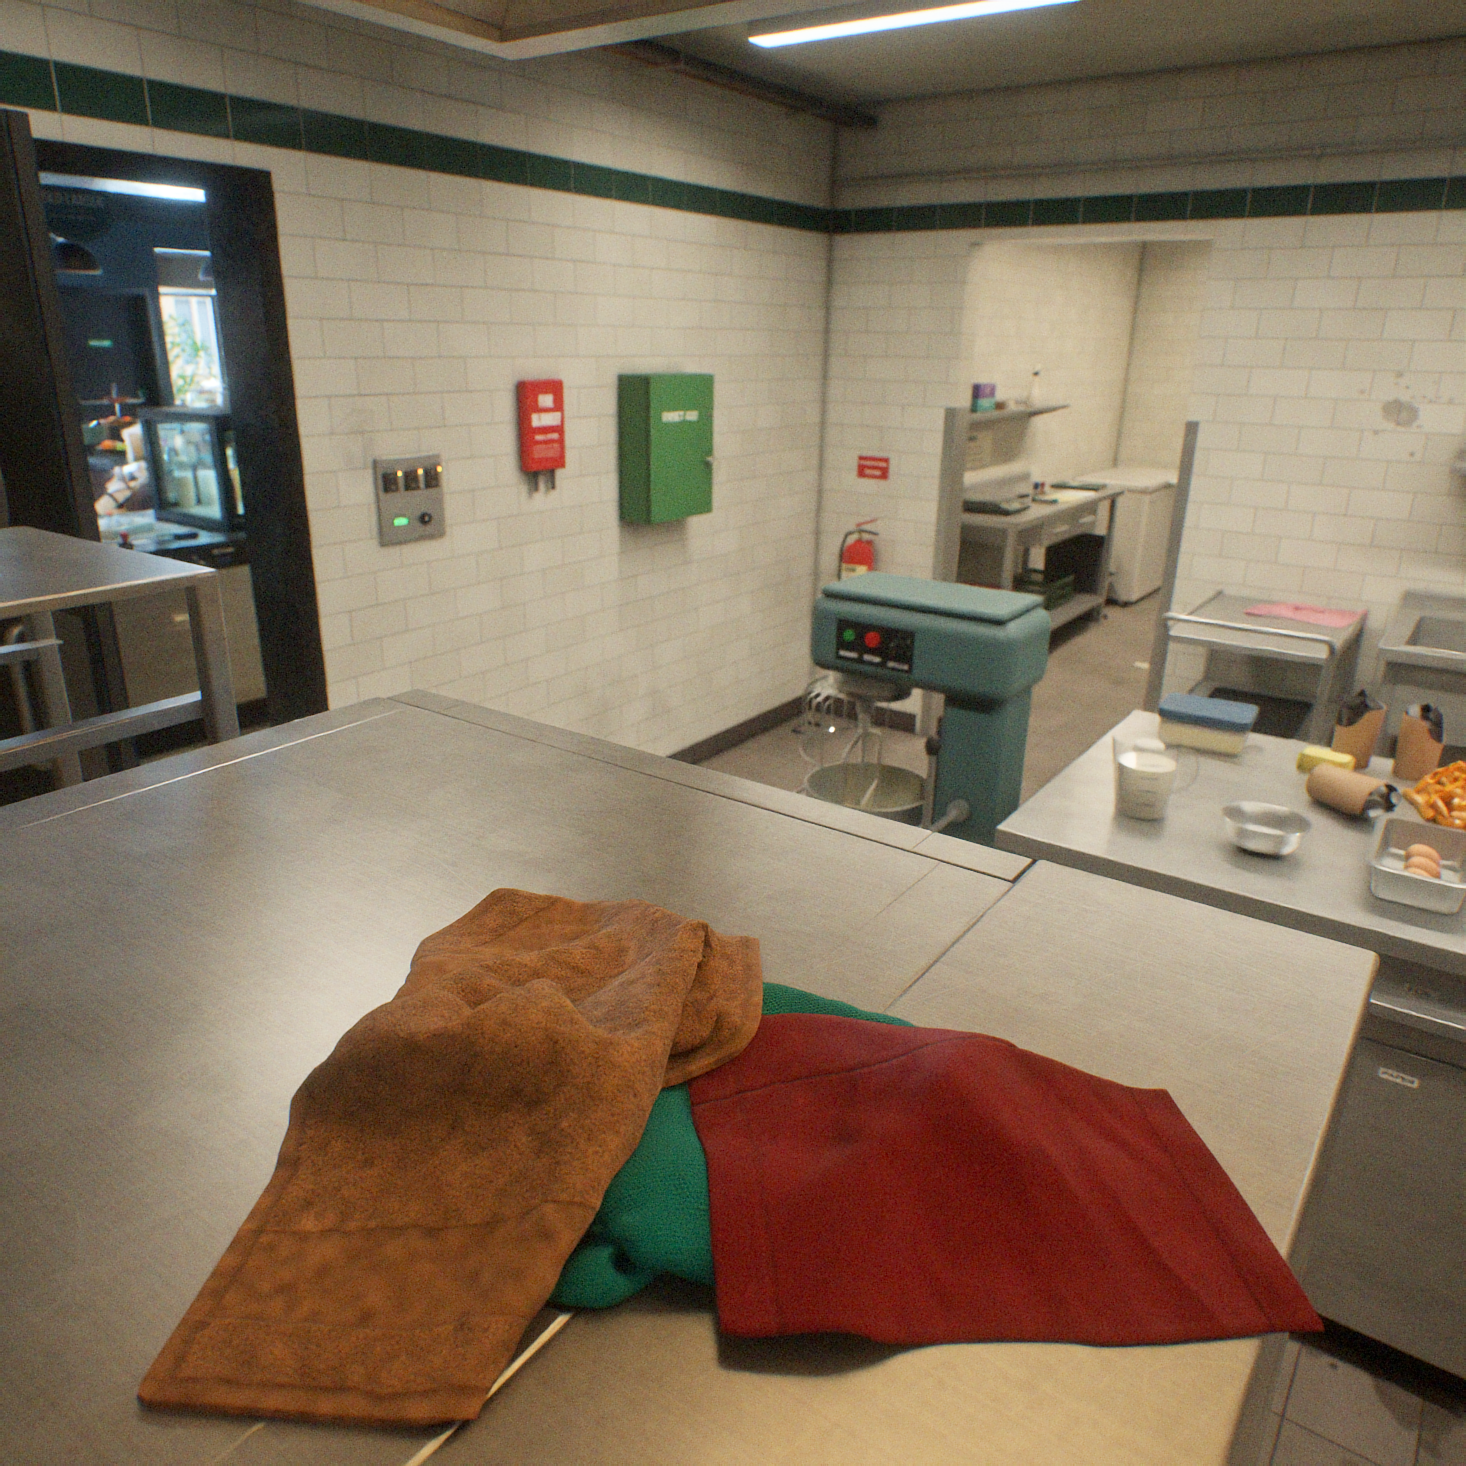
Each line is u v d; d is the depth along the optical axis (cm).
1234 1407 37.4
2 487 194.7
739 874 73.8
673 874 73.7
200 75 259.7
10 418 187.0
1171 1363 38.9
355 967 62.3
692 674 472.2
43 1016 57.4
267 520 306.9
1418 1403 198.6
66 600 98.5
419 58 305.6
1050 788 231.3
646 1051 46.8
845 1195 42.4
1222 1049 56.2
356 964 62.6
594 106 361.3
